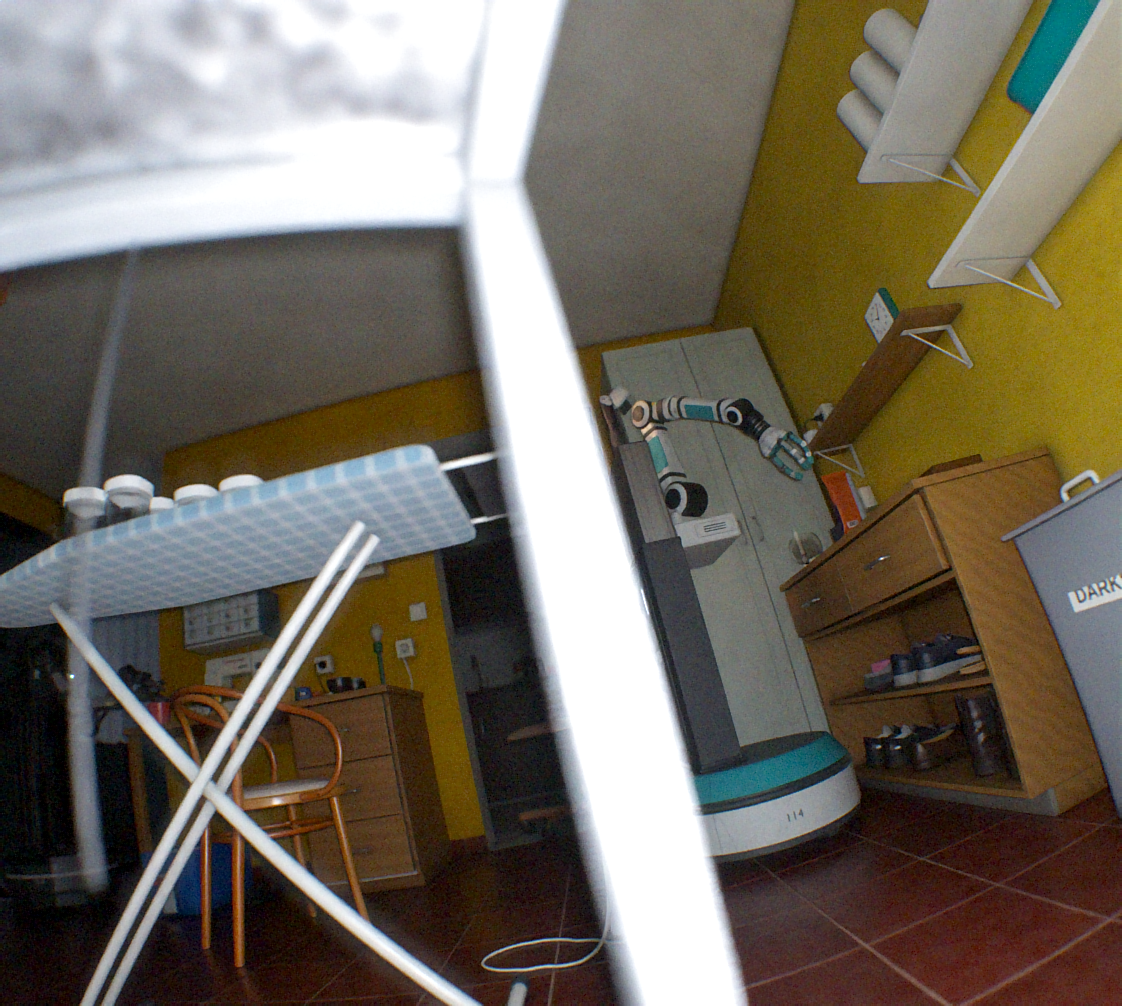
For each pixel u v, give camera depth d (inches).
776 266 91.37
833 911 34.98
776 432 64.29
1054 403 44.02
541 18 9.66
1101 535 28.79
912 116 41.84
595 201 89.43
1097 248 34.76
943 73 37.46
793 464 96.19
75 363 86.79
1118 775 29.03
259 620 100.76
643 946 7.74
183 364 97.66
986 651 39.73
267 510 31.59
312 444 120.12
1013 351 47.48
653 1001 7.41
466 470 34.46
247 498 30.31
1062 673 38.76
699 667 61.21
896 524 48.53
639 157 82.50
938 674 51.73
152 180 11.06
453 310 106.47
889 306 57.02
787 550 91.03
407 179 12.88
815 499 93.95
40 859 64.71
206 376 102.85
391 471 31.18
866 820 54.19
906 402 67.09
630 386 101.79
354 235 83.79
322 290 92.53
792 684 83.82
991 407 52.50
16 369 81.77
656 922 7.93
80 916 63.06
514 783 169.42
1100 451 39.95
